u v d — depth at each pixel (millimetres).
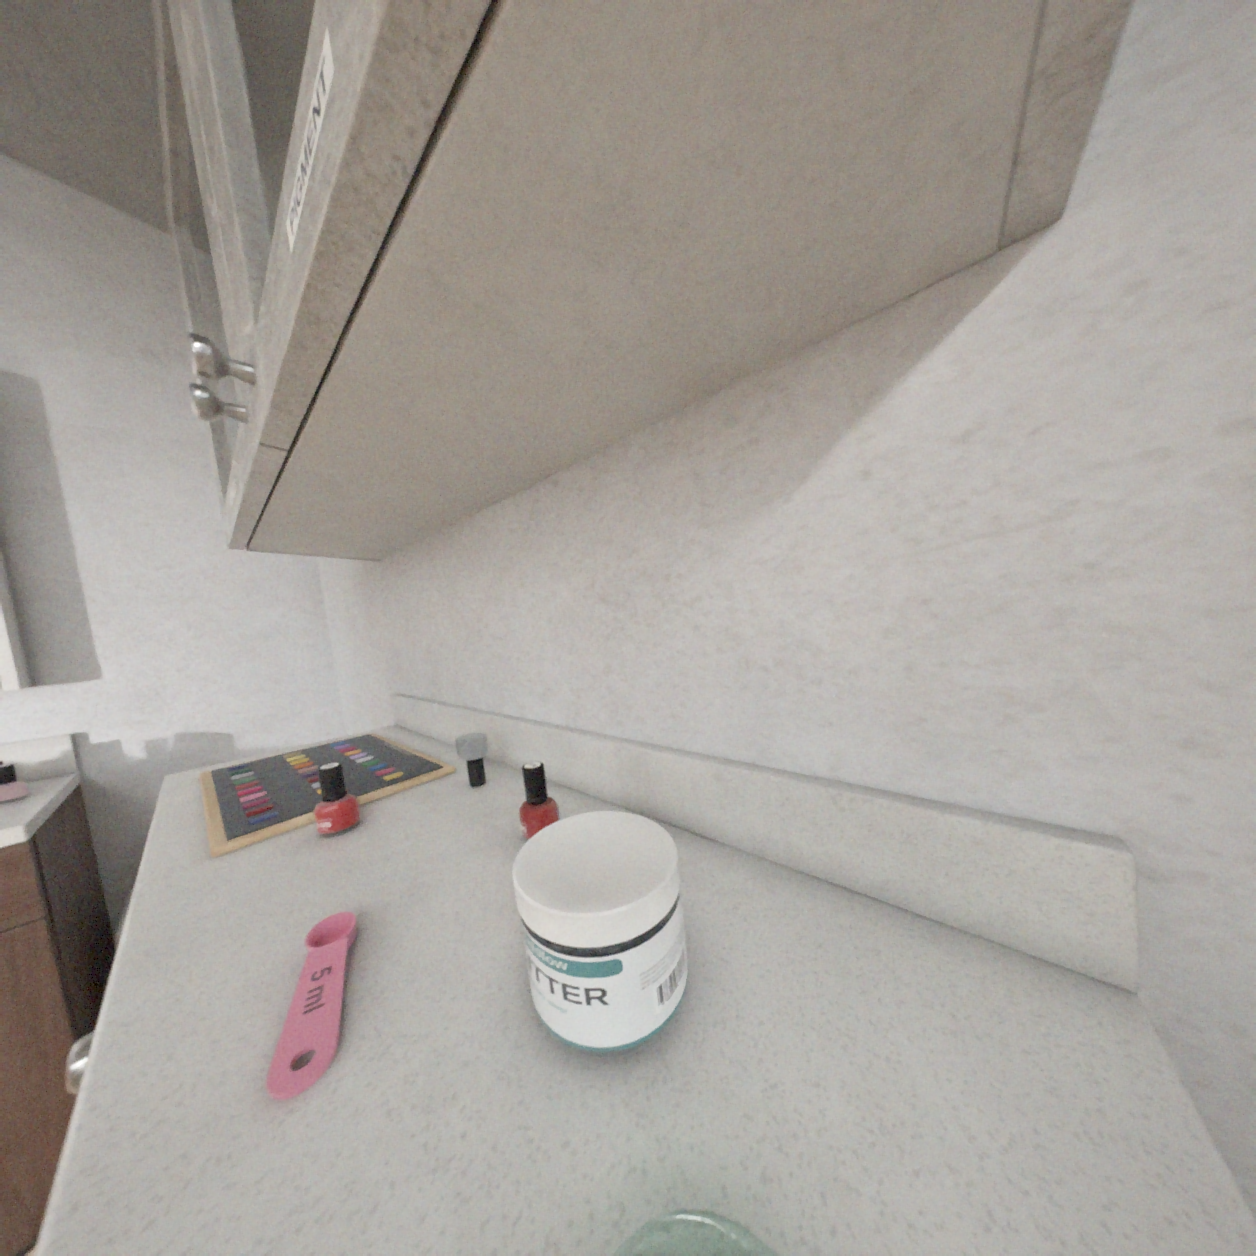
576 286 162
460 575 504
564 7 89
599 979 135
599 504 325
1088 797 162
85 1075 145
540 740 398
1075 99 112
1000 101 111
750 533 243
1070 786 165
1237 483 130
